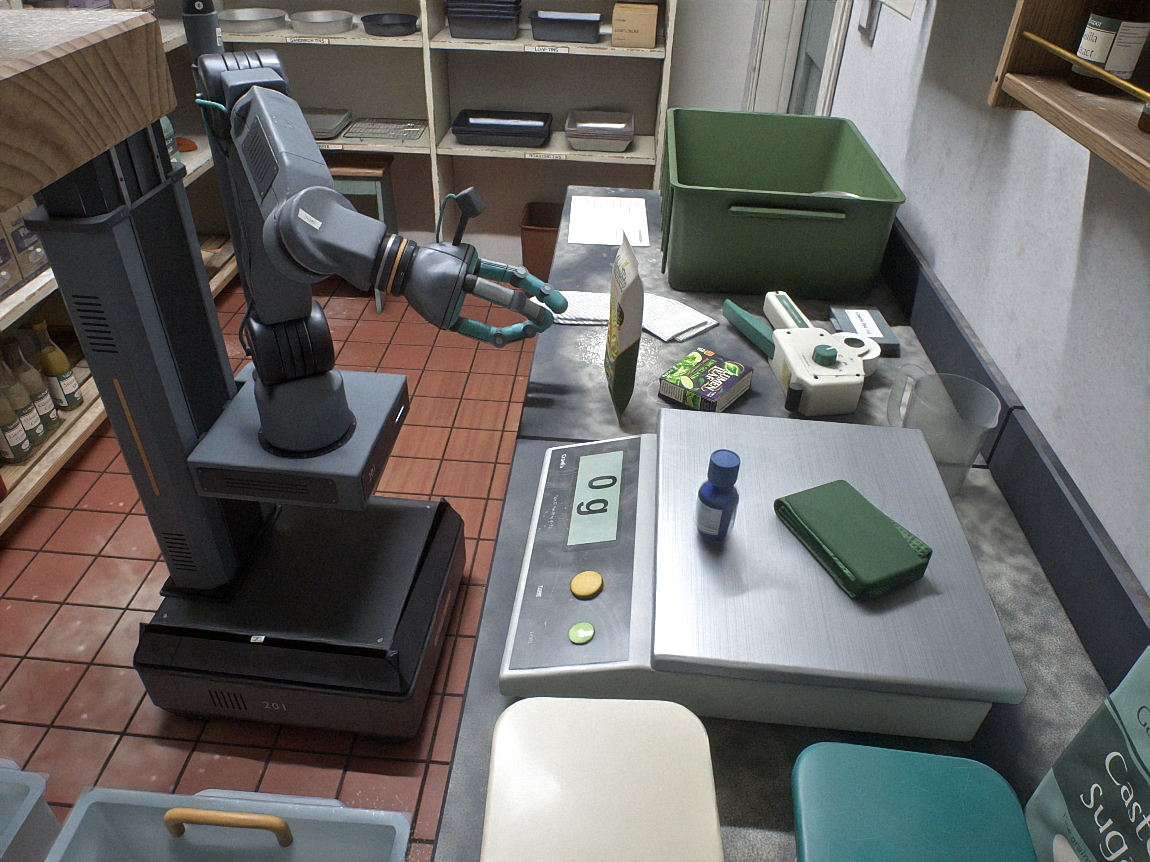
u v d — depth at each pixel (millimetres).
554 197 2981
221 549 1438
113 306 1109
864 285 1073
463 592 1835
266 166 825
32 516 1988
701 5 2559
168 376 1224
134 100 219
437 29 2534
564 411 866
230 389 1424
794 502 599
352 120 2857
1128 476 612
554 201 2990
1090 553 626
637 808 412
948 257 975
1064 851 450
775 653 511
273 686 1415
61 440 2077
